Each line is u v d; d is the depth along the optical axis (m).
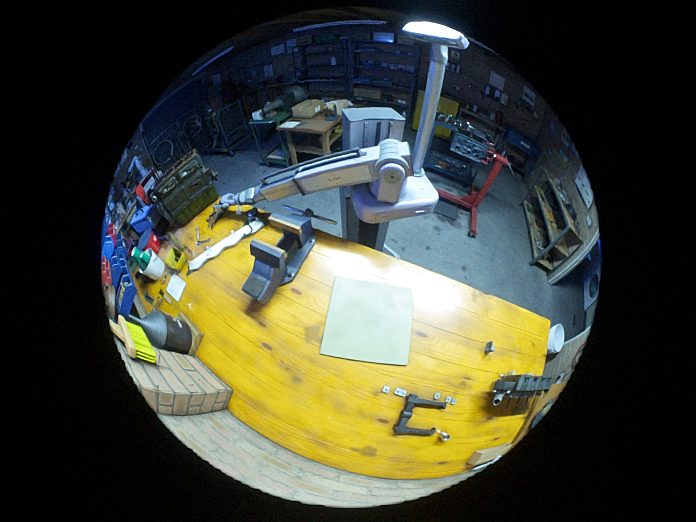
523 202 2.126
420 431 0.440
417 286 0.732
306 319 0.674
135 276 0.689
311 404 0.523
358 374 0.580
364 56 2.309
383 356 0.602
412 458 0.393
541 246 1.692
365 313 0.677
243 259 0.792
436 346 0.617
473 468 0.263
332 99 2.170
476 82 1.868
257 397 0.520
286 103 1.868
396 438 0.451
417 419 0.485
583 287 1.460
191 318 0.647
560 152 1.194
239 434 0.367
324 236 0.845
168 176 0.632
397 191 0.620
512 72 1.008
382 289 0.720
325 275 0.758
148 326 0.359
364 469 0.378
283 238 0.758
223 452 0.210
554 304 1.445
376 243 1.343
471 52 1.260
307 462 0.378
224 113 2.166
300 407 0.516
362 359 0.598
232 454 0.229
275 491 0.127
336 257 0.795
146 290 0.688
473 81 1.887
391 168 0.543
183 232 0.883
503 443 0.308
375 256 0.797
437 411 0.493
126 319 0.349
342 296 0.708
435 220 2.018
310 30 1.770
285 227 0.686
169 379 0.273
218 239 0.848
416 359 0.599
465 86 2.082
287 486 0.184
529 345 0.564
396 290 0.717
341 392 0.548
